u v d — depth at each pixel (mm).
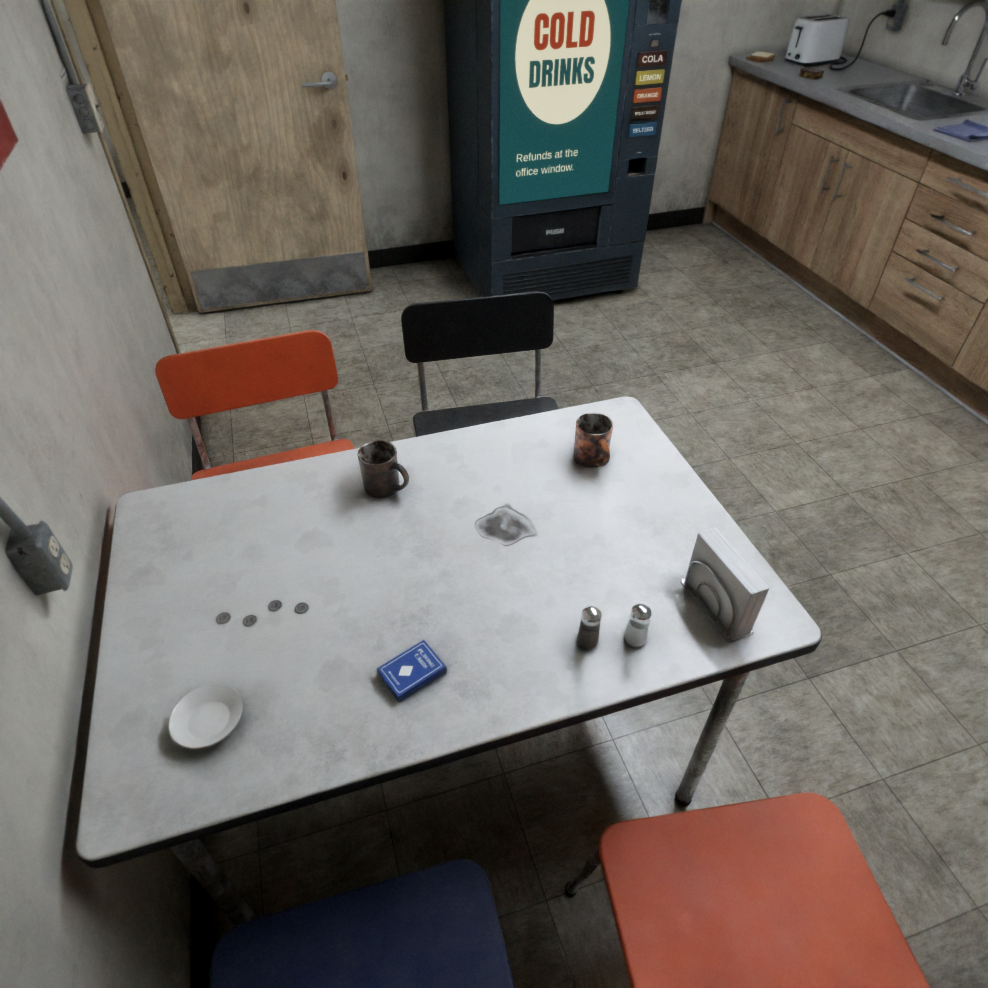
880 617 2129
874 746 1825
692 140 3969
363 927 1129
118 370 1797
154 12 2674
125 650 1177
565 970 1463
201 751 1046
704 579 1220
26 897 860
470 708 1097
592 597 1259
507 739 1069
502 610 1237
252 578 1292
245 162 3101
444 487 1474
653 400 2960
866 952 1102
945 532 2392
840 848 1217
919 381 3063
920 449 2719
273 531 1380
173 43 2752
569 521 1400
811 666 2003
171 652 1174
